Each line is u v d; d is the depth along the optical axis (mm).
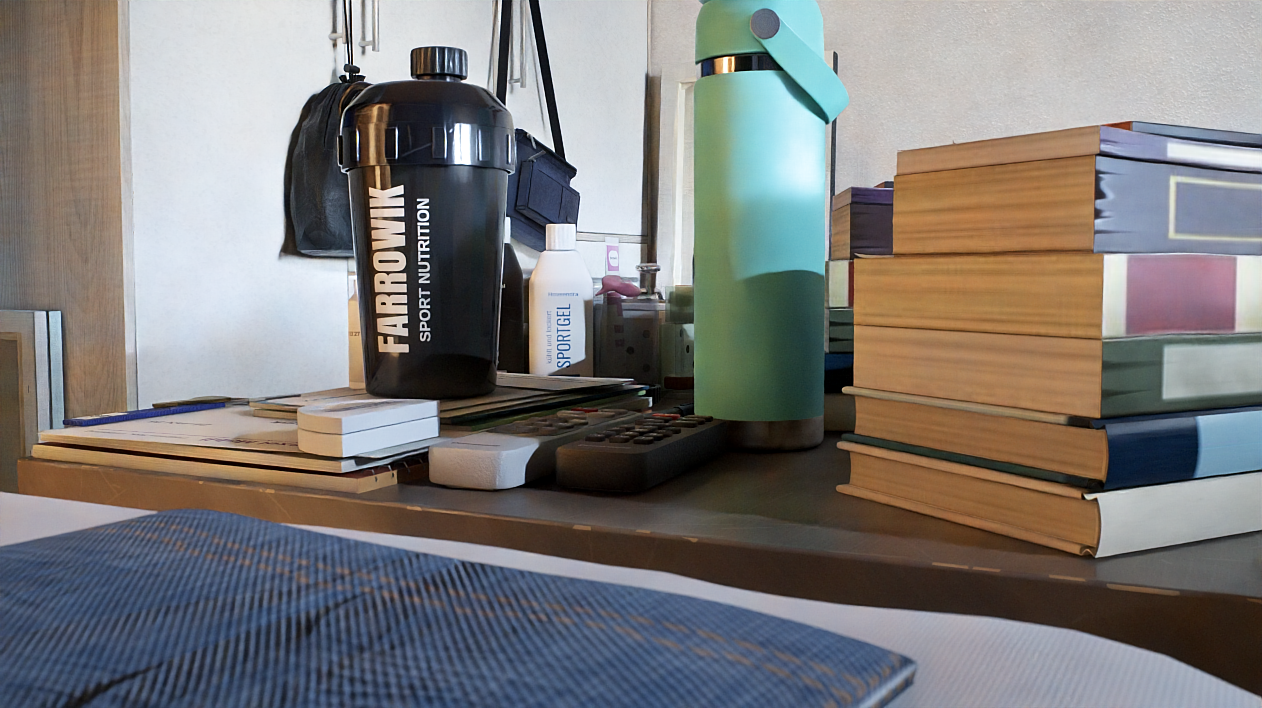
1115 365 402
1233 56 2186
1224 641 352
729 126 628
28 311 1515
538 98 2326
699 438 582
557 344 843
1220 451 419
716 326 641
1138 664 154
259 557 192
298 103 1746
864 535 436
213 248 1611
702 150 644
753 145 624
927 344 475
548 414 677
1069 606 373
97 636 154
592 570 199
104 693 134
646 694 134
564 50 2407
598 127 2540
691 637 153
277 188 1714
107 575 182
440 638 153
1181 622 358
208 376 1610
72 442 611
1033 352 426
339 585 177
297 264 1755
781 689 140
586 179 2501
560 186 2213
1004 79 2385
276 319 1720
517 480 526
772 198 625
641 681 137
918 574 396
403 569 185
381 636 155
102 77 1480
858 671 149
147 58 1503
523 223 2153
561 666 141
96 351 1514
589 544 456
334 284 1827
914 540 427
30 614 163
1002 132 2394
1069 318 410
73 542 201
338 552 194
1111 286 399
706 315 647
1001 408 436
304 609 167
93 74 1488
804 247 634
